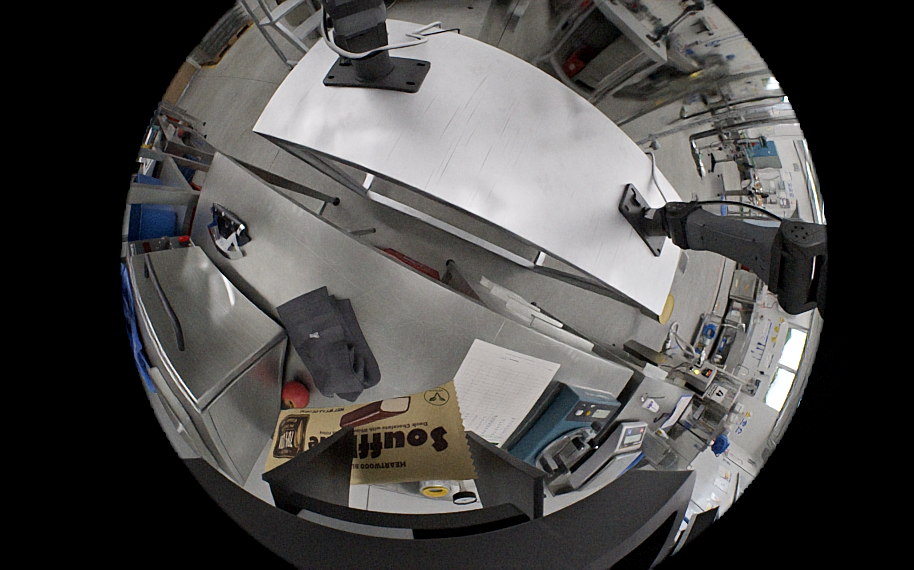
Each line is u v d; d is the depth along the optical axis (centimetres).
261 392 20.3
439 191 30.3
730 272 236.1
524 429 42.6
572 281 83.1
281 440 7.7
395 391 35.7
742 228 12.5
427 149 29.1
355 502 24.3
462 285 64.4
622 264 38.5
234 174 23.6
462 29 102.8
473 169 30.8
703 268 190.5
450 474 6.3
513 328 38.6
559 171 33.5
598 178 35.2
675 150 157.1
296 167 97.3
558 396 42.2
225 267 25.4
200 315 12.8
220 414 8.1
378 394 35.2
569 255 35.5
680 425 68.1
